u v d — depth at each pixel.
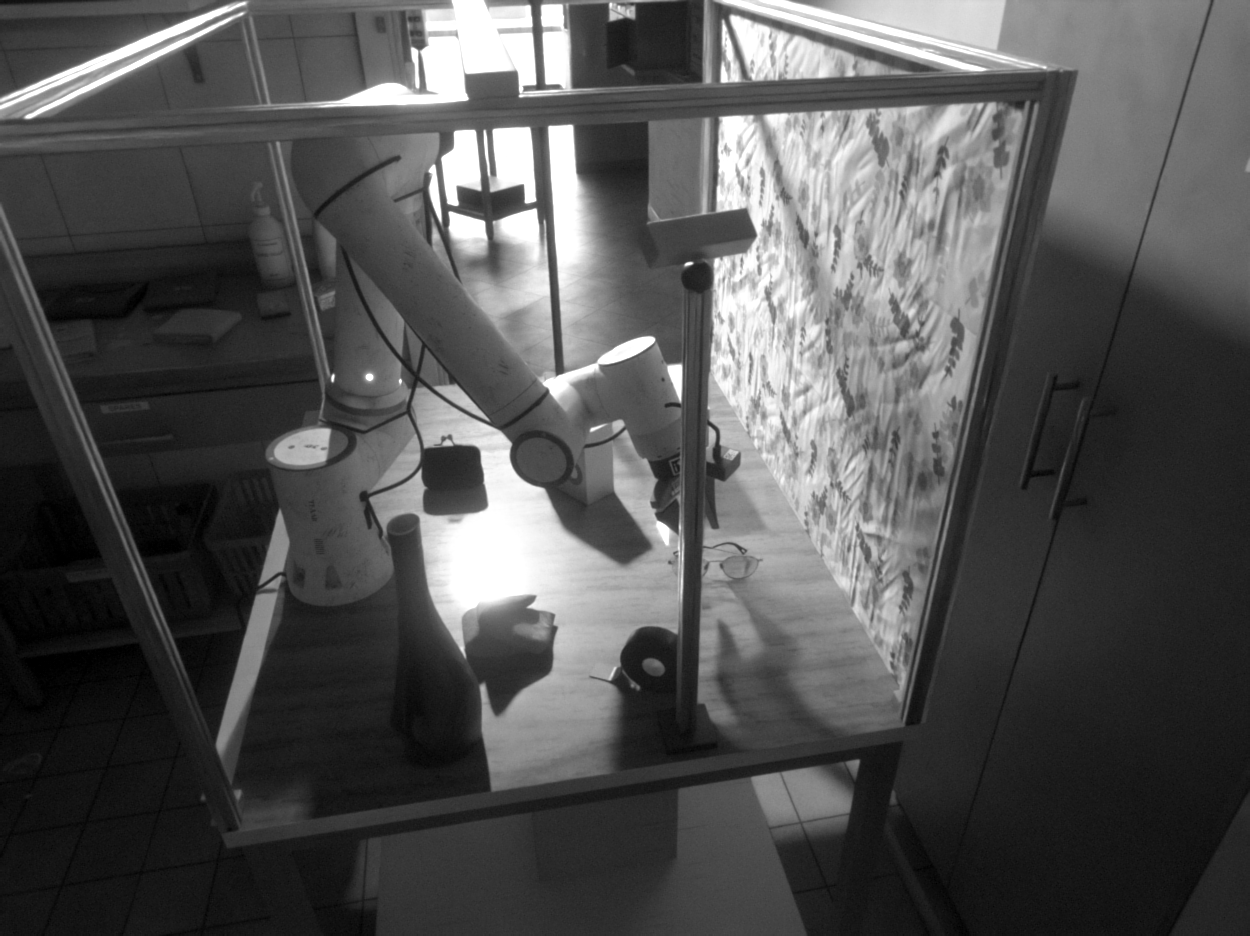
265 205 2.040
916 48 0.837
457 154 7.197
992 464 1.310
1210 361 0.894
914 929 1.665
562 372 1.769
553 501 1.429
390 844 1.578
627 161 6.592
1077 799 1.198
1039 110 0.662
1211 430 0.903
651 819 1.474
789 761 1.036
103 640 2.121
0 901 1.745
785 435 1.394
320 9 1.392
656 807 1.459
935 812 1.629
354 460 1.168
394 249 0.963
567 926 1.444
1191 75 0.876
